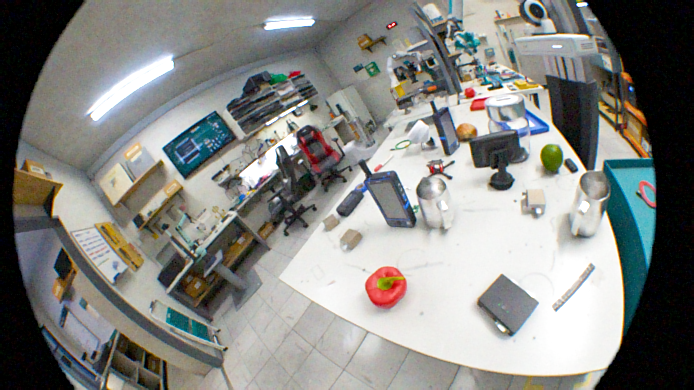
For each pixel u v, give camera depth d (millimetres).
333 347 991
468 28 1973
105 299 612
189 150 2270
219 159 2658
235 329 1545
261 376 966
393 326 285
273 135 3340
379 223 544
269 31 2172
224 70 2516
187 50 1335
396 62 3437
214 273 2265
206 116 2401
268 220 3234
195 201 2386
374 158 957
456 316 233
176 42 1063
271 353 1136
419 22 897
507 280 201
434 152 672
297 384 834
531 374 75
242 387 903
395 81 3125
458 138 611
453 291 272
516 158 323
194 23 998
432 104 511
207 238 2167
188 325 1243
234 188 2834
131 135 1603
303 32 2864
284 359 1047
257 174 3119
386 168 794
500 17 1324
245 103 2620
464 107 849
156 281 1511
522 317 142
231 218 2192
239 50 2212
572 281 114
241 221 2309
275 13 1736
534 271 186
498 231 293
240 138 2796
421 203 390
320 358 956
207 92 2425
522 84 620
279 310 1513
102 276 632
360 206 674
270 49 2870
